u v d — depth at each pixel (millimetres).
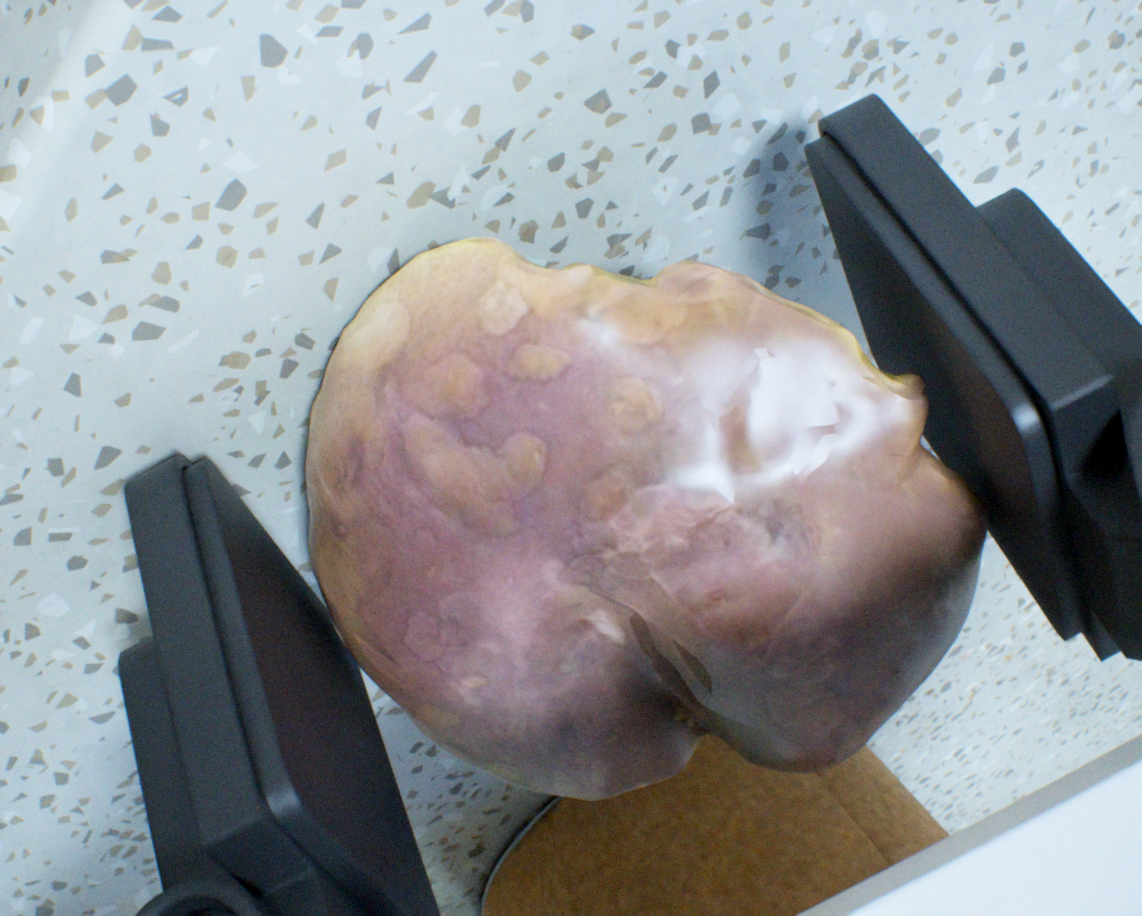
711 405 134
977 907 84
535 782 158
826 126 141
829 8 150
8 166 123
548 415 136
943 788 301
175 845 129
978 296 124
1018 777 317
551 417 136
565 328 134
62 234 127
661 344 134
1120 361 126
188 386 145
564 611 143
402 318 141
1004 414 121
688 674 146
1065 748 319
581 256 158
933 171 133
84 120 121
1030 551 135
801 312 135
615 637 147
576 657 148
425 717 155
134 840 190
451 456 139
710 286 135
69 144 122
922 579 140
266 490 160
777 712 145
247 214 135
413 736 203
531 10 134
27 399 137
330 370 147
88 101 120
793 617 139
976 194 180
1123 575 121
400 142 138
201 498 141
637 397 134
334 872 127
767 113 156
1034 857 84
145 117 124
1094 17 168
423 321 139
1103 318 129
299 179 135
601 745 153
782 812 219
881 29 155
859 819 220
